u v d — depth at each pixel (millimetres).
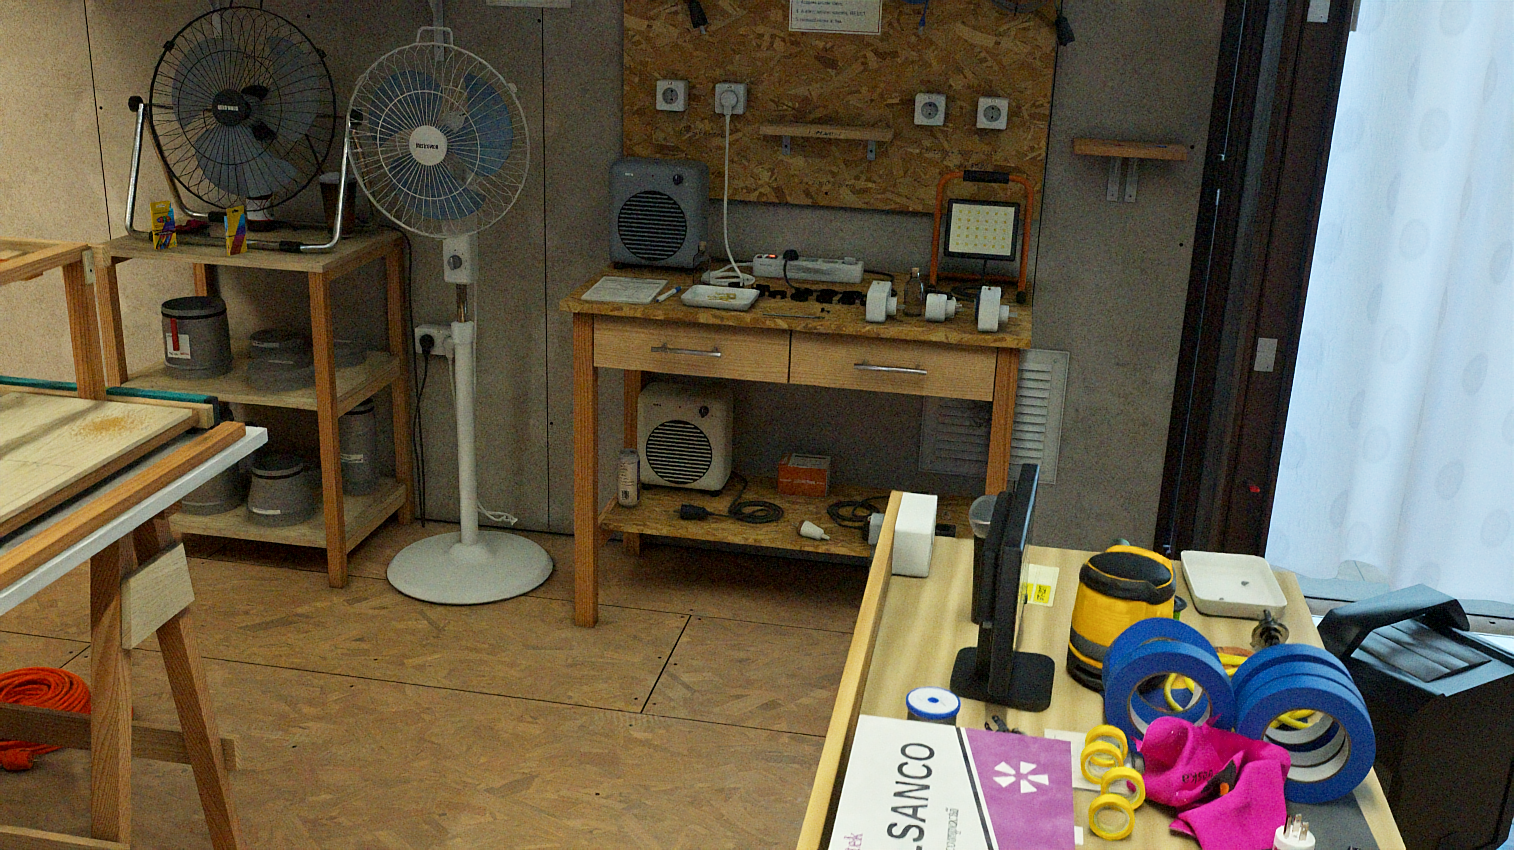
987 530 1682
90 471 1886
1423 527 3099
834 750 1345
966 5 3204
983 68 3240
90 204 3785
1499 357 3016
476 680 3090
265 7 3529
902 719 1519
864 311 3072
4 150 3782
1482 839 2570
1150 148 3140
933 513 1886
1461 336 2967
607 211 3531
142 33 3609
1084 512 3547
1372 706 2385
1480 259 2913
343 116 3342
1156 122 3230
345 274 3713
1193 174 3250
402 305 3685
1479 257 2913
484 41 3455
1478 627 3479
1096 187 3299
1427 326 3123
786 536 3282
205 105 3424
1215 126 3238
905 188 3356
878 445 3591
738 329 3045
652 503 3442
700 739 2896
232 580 3511
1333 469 3160
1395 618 2493
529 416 3743
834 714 1407
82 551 1769
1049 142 3287
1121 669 1427
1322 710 1360
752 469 3674
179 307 3545
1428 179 3058
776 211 3453
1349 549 3342
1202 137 3222
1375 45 2869
